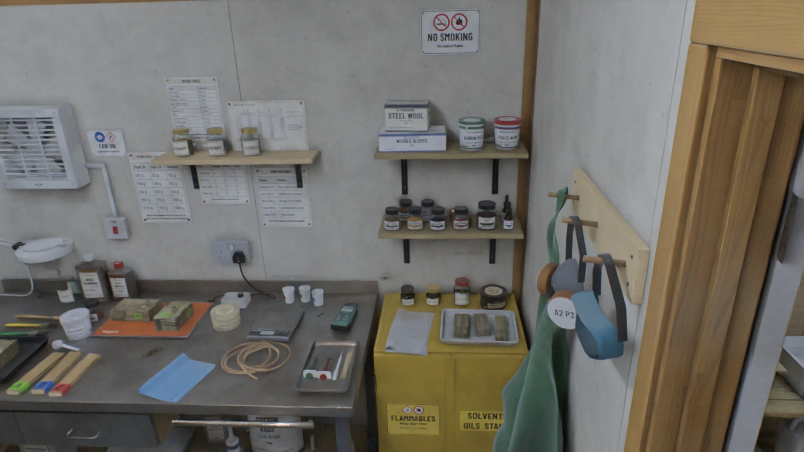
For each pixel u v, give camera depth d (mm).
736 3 575
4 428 1806
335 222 2206
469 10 1876
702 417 808
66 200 2240
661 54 813
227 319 2046
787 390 2092
